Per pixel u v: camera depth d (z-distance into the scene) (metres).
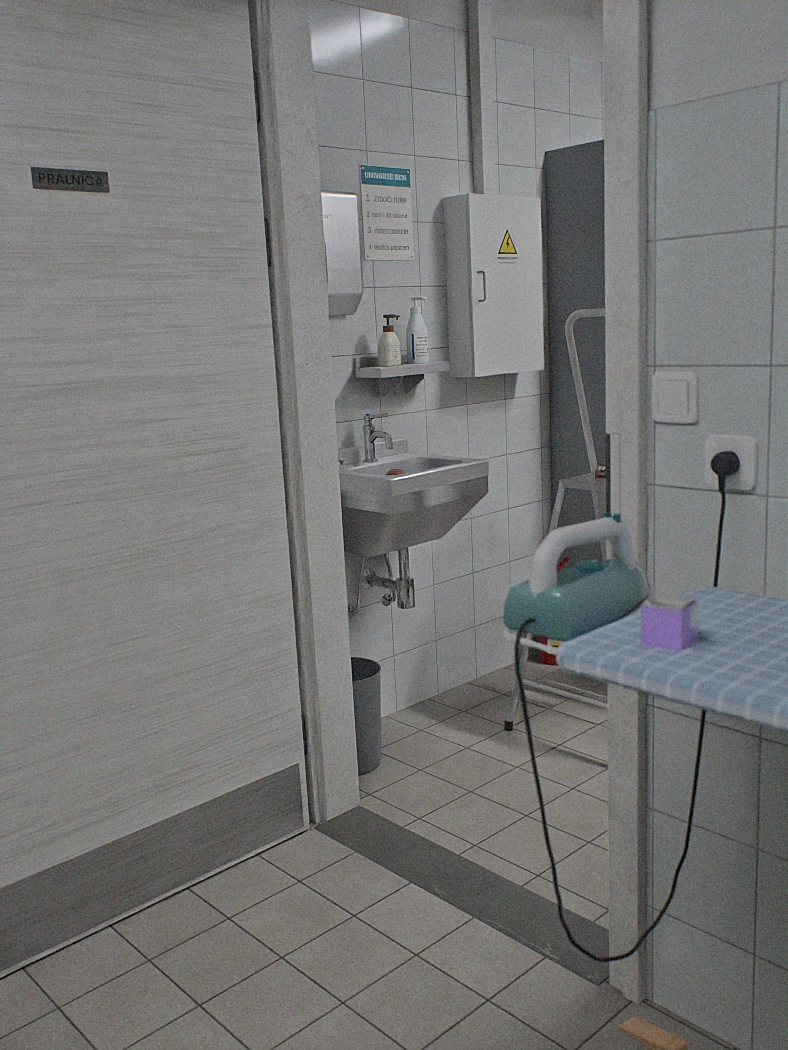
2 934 2.001
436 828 2.522
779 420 1.465
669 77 1.506
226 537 2.262
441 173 3.138
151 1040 1.819
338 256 2.728
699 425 1.565
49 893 2.062
